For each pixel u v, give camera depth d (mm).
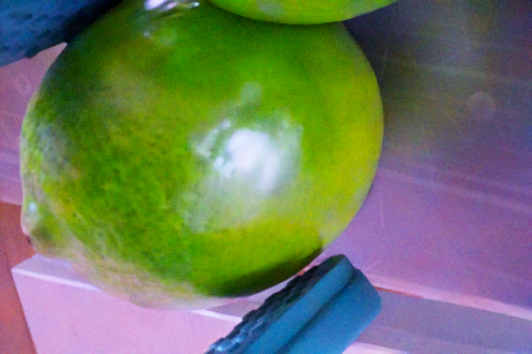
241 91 117
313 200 124
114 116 116
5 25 114
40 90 127
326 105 123
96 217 118
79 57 123
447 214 157
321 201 125
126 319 458
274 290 432
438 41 145
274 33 122
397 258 168
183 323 432
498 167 148
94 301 468
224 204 117
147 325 450
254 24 122
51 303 494
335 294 125
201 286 124
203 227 118
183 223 117
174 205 116
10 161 227
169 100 115
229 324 413
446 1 141
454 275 162
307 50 124
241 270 124
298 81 121
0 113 221
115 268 123
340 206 129
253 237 121
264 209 120
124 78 117
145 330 452
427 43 146
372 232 169
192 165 115
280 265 128
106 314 467
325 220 128
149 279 122
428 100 150
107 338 476
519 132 143
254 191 118
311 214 125
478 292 160
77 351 499
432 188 157
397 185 161
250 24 122
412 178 159
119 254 120
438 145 153
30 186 127
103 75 118
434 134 152
